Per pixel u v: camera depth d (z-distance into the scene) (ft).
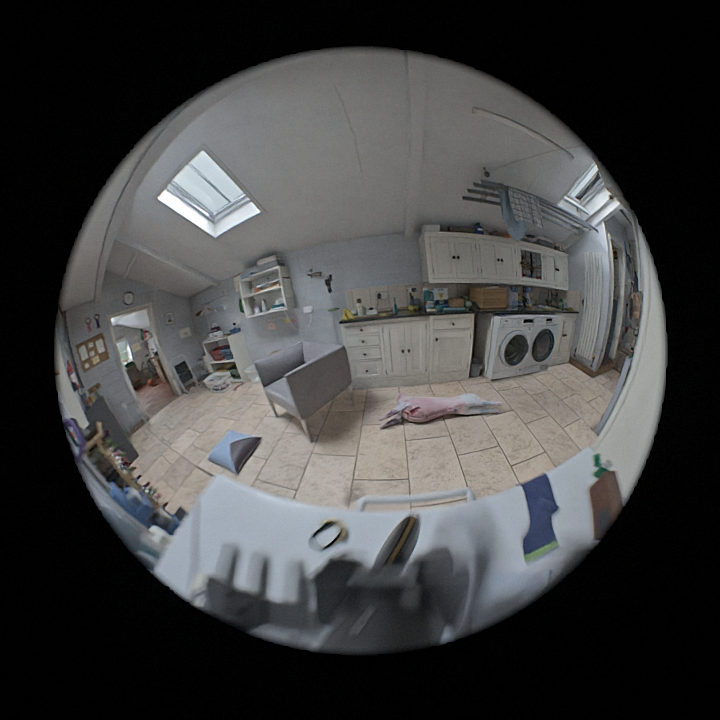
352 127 1.933
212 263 6.350
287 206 4.488
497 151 1.769
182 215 2.897
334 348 5.570
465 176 3.138
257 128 1.372
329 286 7.289
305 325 8.632
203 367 9.669
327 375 4.978
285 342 9.122
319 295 8.012
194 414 6.043
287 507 0.839
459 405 4.695
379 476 3.476
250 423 5.641
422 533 0.613
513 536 0.365
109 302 2.597
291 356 5.958
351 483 3.369
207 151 1.317
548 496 0.448
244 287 7.517
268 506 0.825
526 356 5.517
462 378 6.675
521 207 2.447
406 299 7.613
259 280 7.956
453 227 5.277
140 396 7.692
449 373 6.648
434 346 6.325
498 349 5.617
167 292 6.941
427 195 4.304
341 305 8.082
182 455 3.576
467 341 6.084
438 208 4.867
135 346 9.962
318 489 3.237
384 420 5.355
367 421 5.420
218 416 6.007
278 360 5.625
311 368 4.487
